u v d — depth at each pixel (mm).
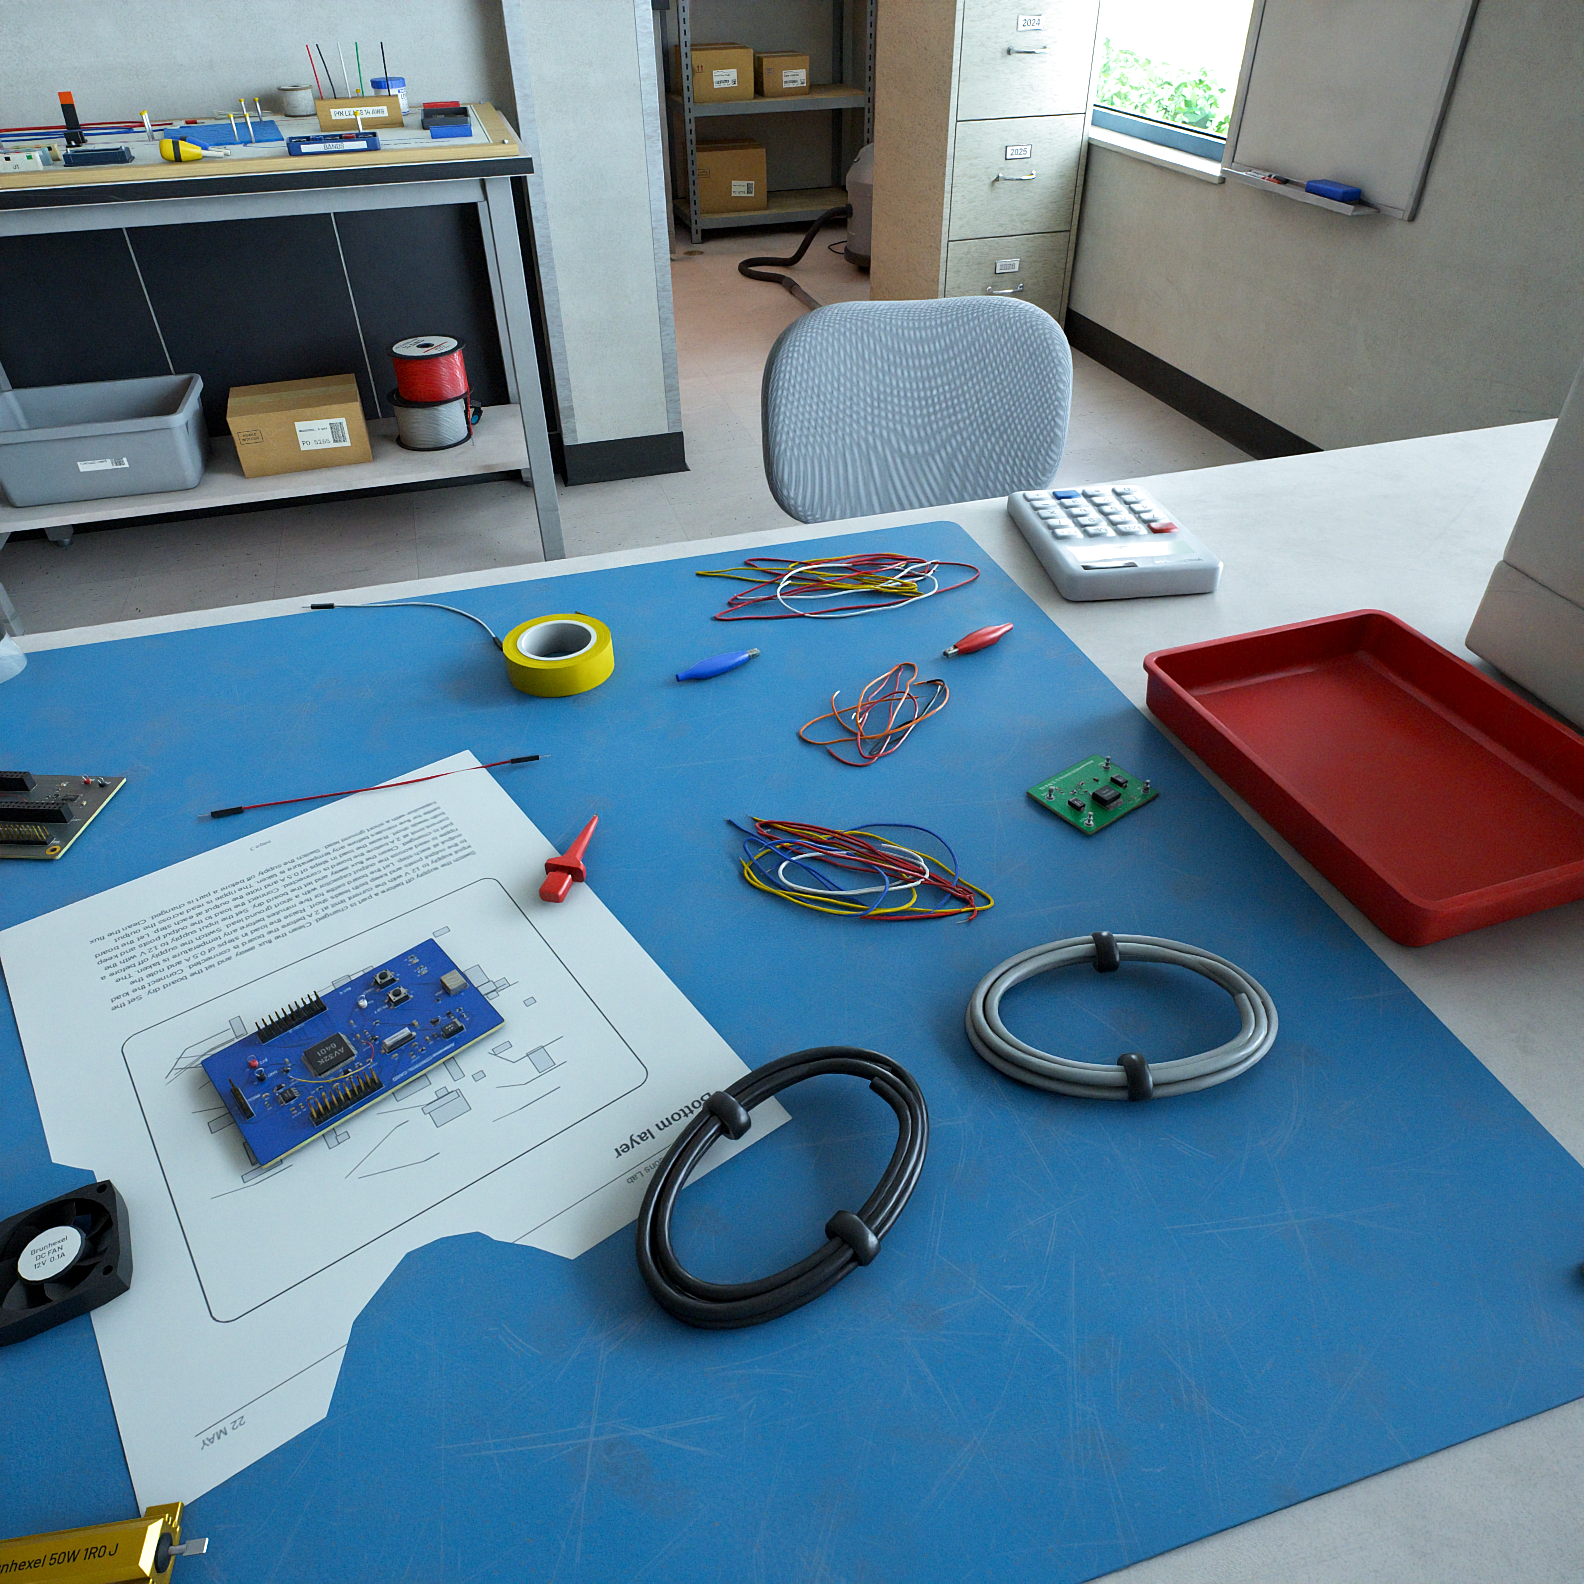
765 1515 302
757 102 4674
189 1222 373
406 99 2252
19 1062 427
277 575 2509
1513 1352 333
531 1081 416
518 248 2087
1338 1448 313
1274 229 2744
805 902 487
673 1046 427
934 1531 299
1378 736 577
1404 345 2435
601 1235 367
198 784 562
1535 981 449
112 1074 421
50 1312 341
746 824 531
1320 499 812
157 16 2193
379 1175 386
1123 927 474
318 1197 380
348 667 647
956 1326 342
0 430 2306
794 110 4730
